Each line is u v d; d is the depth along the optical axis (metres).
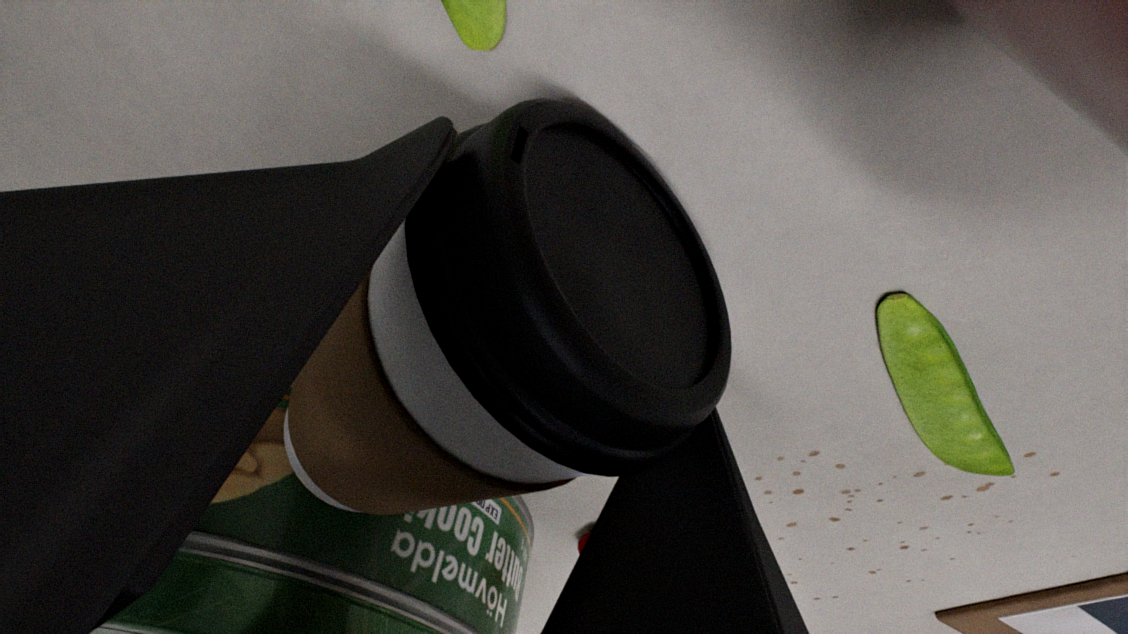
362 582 0.153
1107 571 0.210
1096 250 0.117
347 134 0.119
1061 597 0.221
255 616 0.136
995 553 0.210
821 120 0.105
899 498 0.192
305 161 0.125
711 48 0.099
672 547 0.093
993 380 0.147
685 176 0.117
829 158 0.110
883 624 0.271
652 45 0.100
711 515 0.092
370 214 0.050
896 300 0.129
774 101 0.104
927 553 0.217
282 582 0.143
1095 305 0.127
